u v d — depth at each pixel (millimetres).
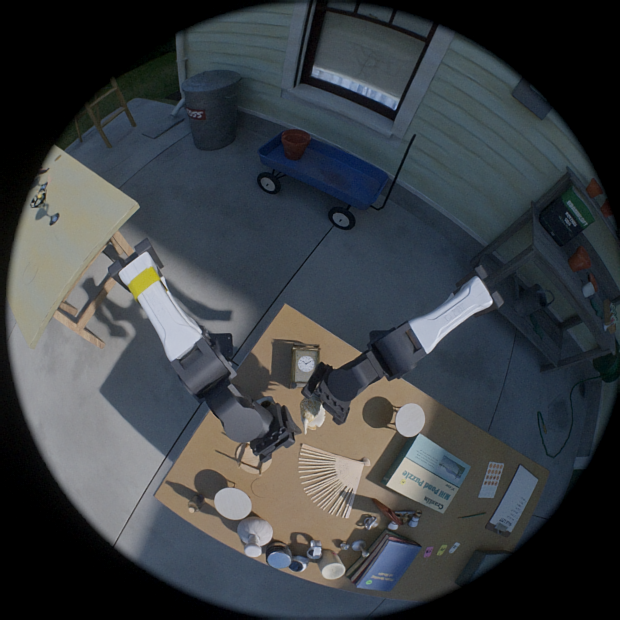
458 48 807
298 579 1059
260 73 1569
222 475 654
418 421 730
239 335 1541
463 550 640
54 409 1103
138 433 1227
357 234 1923
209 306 1564
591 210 913
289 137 1687
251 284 1657
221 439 691
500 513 706
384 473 730
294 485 680
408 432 714
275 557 519
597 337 1155
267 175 1745
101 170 1777
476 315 538
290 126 1946
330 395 526
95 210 837
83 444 1095
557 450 1615
